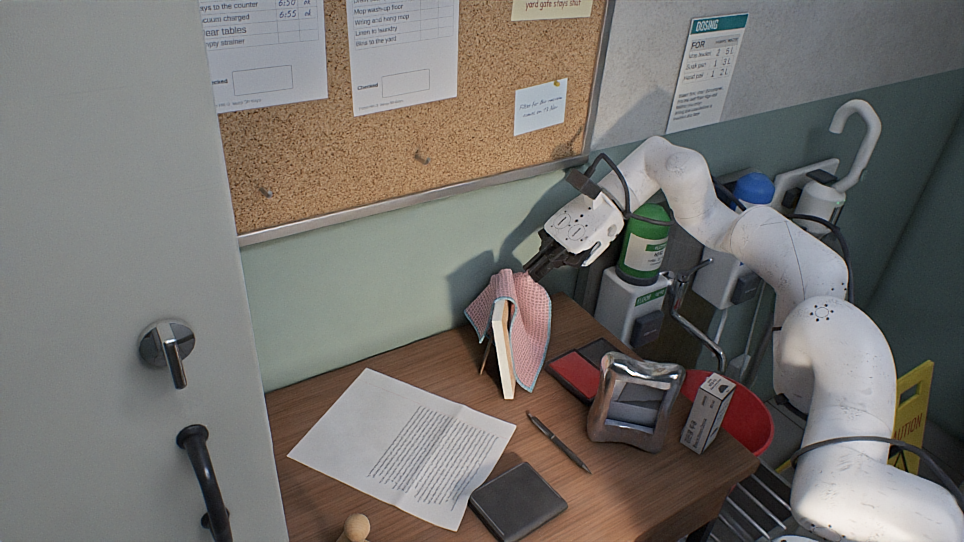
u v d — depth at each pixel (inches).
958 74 71.81
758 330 78.35
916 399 65.54
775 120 57.28
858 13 55.60
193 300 15.40
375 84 34.77
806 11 51.69
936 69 68.41
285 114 33.07
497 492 36.49
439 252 44.35
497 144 41.39
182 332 15.42
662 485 38.33
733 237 36.93
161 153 13.27
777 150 59.97
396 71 35.01
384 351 46.51
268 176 34.34
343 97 34.25
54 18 11.12
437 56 35.84
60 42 11.35
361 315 43.59
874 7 56.41
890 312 91.66
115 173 12.99
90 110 12.17
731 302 59.71
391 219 40.77
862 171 56.43
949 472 83.28
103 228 13.43
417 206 41.32
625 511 36.76
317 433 40.02
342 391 43.01
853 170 56.85
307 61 32.20
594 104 43.67
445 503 36.42
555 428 41.47
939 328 86.47
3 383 13.98
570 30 39.73
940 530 24.41
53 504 16.26
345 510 35.82
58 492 16.15
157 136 13.06
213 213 14.54
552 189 46.95
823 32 54.34
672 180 40.06
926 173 81.15
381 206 38.87
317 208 36.92
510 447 40.03
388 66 34.62
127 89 12.32
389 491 36.95
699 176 39.69
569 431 41.33
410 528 35.15
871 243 83.17
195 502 18.81
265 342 40.56
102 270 13.87
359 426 40.66
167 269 14.65
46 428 15.08
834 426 27.67
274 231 35.95
